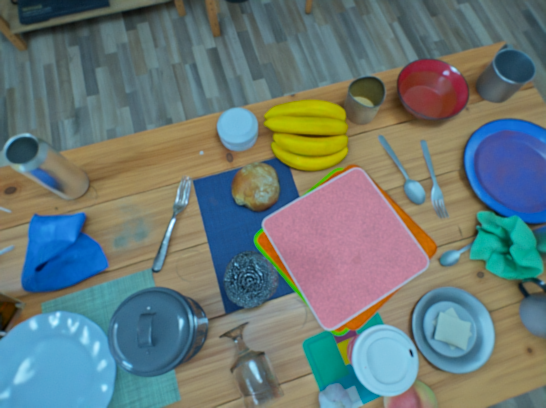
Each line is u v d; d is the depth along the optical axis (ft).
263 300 1.822
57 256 2.076
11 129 5.380
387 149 2.574
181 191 2.432
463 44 6.051
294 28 6.099
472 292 2.274
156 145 2.573
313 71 5.817
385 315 2.220
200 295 2.240
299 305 2.230
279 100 2.714
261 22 6.129
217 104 5.583
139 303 1.698
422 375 2.113
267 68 5.821
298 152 2.374
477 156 2.563
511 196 2.485
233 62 5.848
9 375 2.046
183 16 6.141
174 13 6.159
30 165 1.940
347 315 2.190
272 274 1.863
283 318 2.204
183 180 2.490
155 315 1.684
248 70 5.802
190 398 2.054
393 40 6.052
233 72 5.784
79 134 5.372
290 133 2.623
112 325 1.673
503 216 2.443
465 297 2.215
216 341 2.155
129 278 2.258
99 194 2.445
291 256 2.299
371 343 1.716
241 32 6.051
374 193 2.459
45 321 2.122
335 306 2.207
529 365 2.140
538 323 2.079
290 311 2.218
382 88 2.500
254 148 2.578
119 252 2.319
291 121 2.336
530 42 6.090
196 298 2.234
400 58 5.933
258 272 1.830
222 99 5.615
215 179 2.489
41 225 2.237
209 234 2.361
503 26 6.194
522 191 2.498
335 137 2.392
